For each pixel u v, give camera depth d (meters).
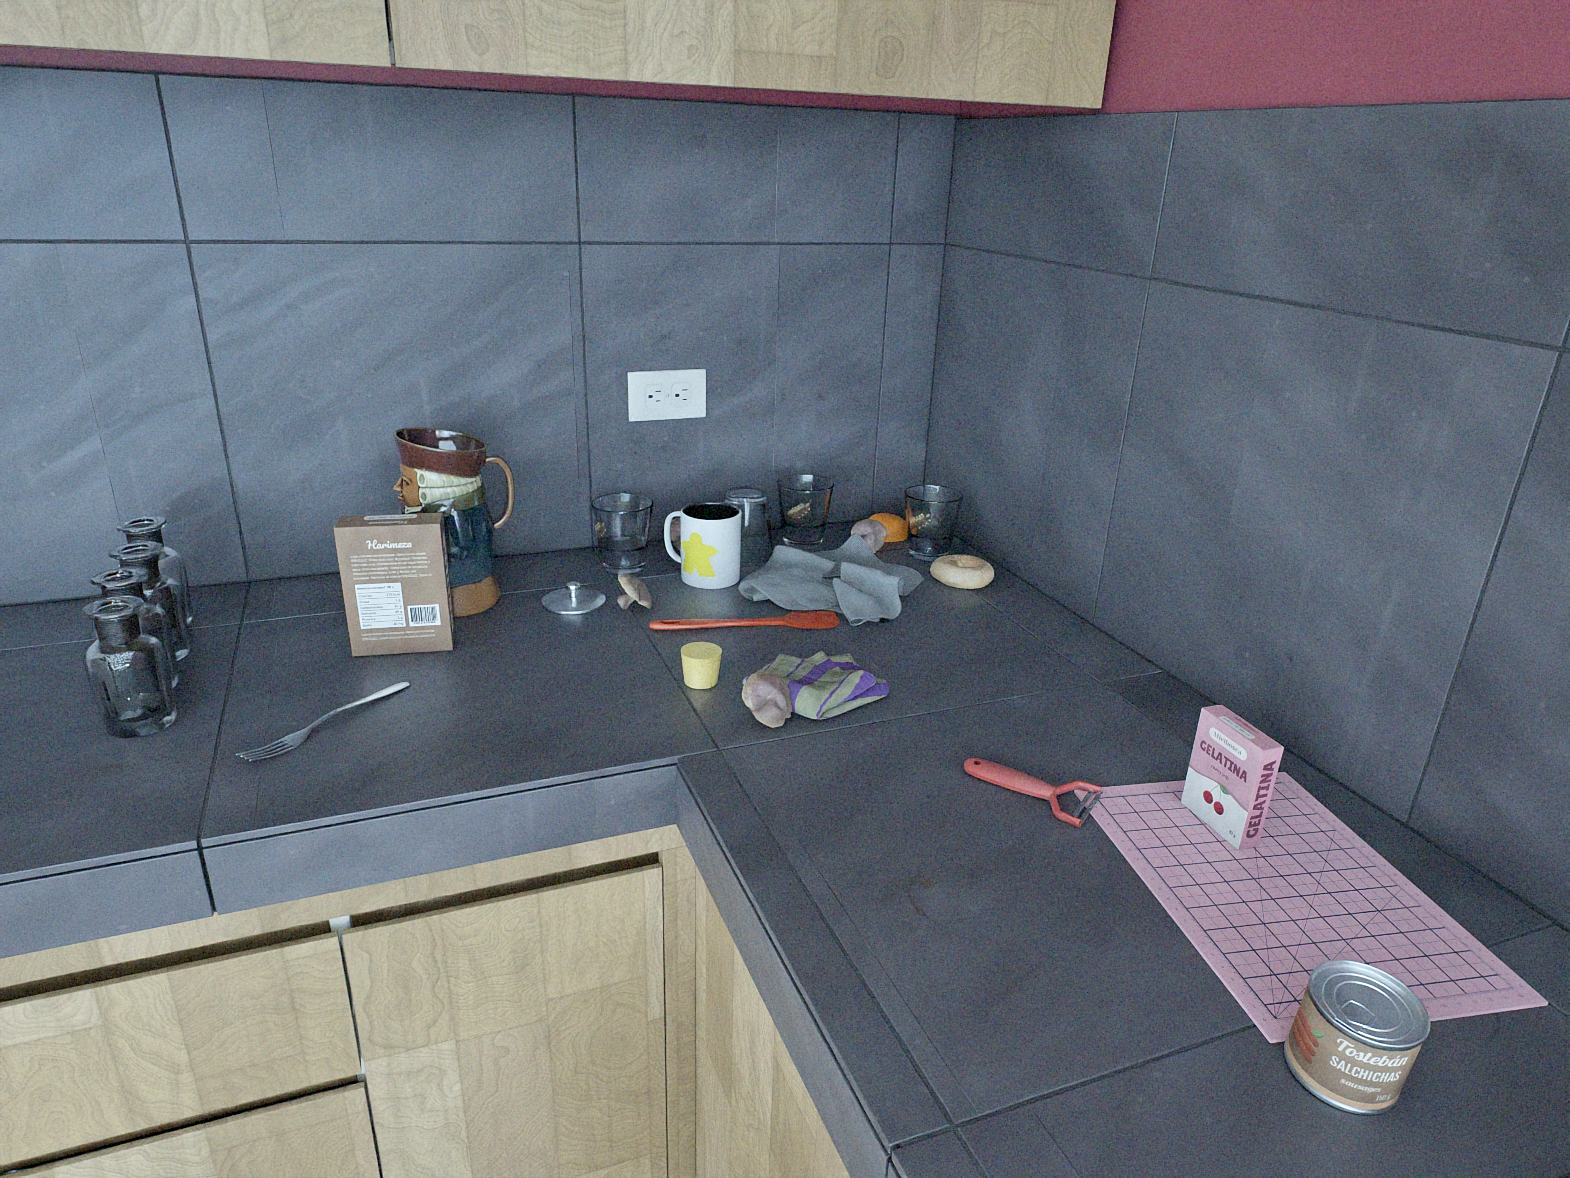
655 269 1.397
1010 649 1.244
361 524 1.122
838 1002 0.716
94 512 1.262
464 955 1.032
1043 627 1.306
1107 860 0.872
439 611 1.171
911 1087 0.652
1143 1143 0.620
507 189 1.293
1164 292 1.132
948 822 0.914
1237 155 1.018
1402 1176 0.605
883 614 1.303
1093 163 1.214
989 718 1.088
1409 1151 0.621
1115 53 1.172
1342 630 0.969
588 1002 1.114
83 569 1.281
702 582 1.381
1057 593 1.380
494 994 1.064
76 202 1.140
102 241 1.163
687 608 1.325
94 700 1.063
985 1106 0.641
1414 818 0.922
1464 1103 0.654
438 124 1.239
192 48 0.863
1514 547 0.812
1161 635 1.200
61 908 0.836
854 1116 0.657
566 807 0.975
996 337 1.442
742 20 1.011
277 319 1.255
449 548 1.242
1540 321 0.774
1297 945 0.778
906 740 1.041
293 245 1.231
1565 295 0.756
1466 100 0.815
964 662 1.207
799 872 0.844
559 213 1.326
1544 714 0.805
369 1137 1.075
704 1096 1.187
